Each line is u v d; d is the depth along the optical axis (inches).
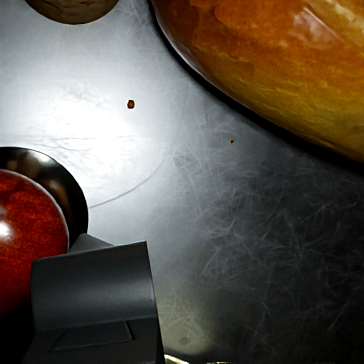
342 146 7.52
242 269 9.48
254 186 9.45
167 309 9.23
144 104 8.97
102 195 8.90
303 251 9.70
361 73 6.53
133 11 8.86
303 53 6.55
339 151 7.71
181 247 9.23
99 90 8.81
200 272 9.32
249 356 9.58
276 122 7.57
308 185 9.66
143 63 8.93
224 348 9.48
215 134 9.25
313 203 9.69
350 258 9.90
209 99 9.20
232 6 6.70
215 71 7.36
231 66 7.11
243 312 9.52
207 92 9.19
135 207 9.03
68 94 8.71
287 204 9.59
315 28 6.41
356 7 6.35
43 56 8.60
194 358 9.37
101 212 8.91
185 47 7.53
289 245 9.64
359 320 9.99
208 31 7.04
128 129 8.94
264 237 9.53
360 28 6.40
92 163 8.84
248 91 7.26
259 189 9.47
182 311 9.29
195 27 7.15
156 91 9.00
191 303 9.31
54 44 8.63
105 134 8.86
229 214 9.38
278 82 6.90
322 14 6.38
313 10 6.37
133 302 3.23
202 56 7.35
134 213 9.03
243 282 9.49
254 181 9.44
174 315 9.26
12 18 8.48
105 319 3.23
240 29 6.71
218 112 9.24
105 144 8.87
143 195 9.04
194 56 7.48
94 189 8.87
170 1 7.37
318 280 9.79
